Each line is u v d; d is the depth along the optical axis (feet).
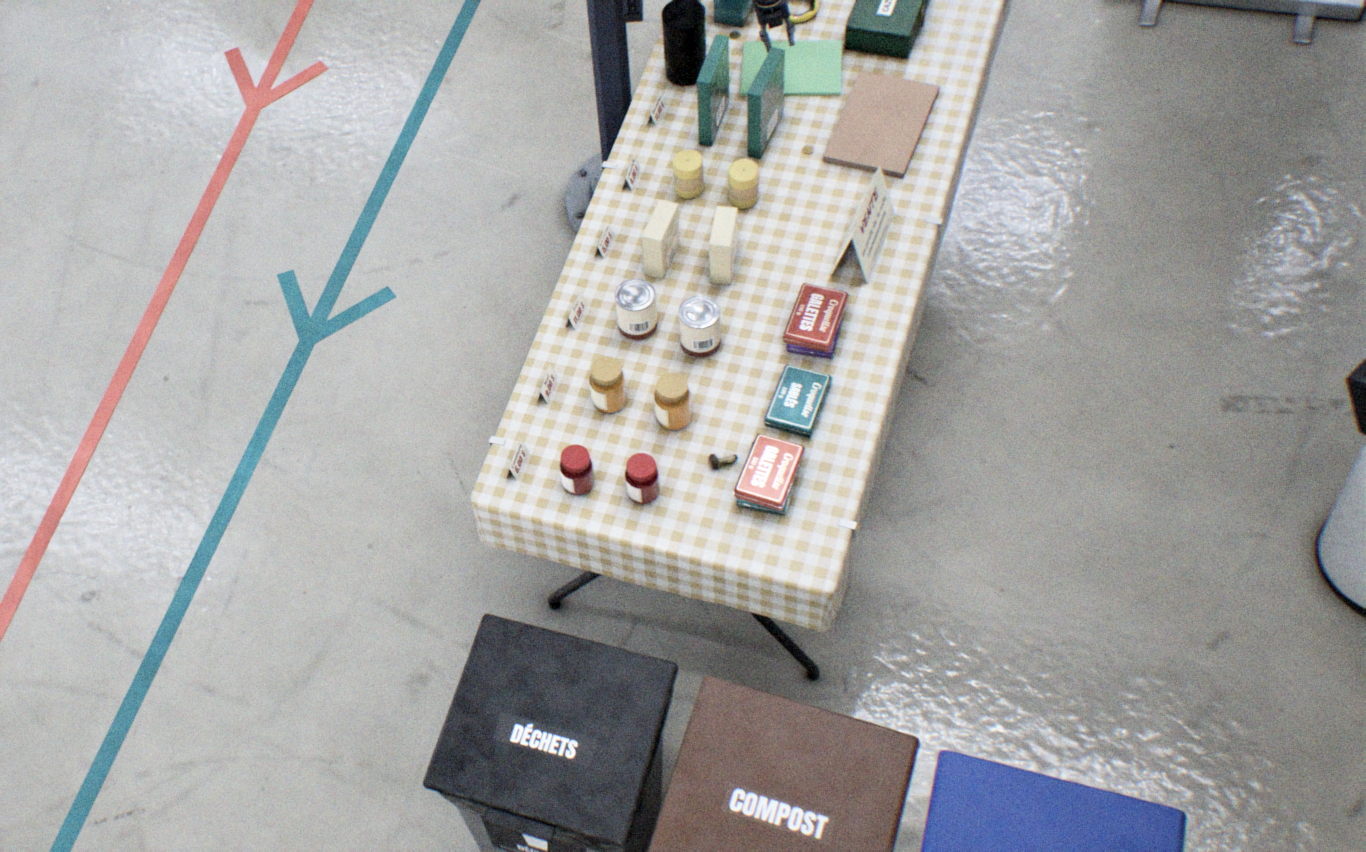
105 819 14.227
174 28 19.450
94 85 19.155
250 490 15.786
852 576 14.290
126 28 19.587
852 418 12.314
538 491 12.420
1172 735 13.147
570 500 12.333
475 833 12.403
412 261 16.966
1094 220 15.850
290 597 15.087
